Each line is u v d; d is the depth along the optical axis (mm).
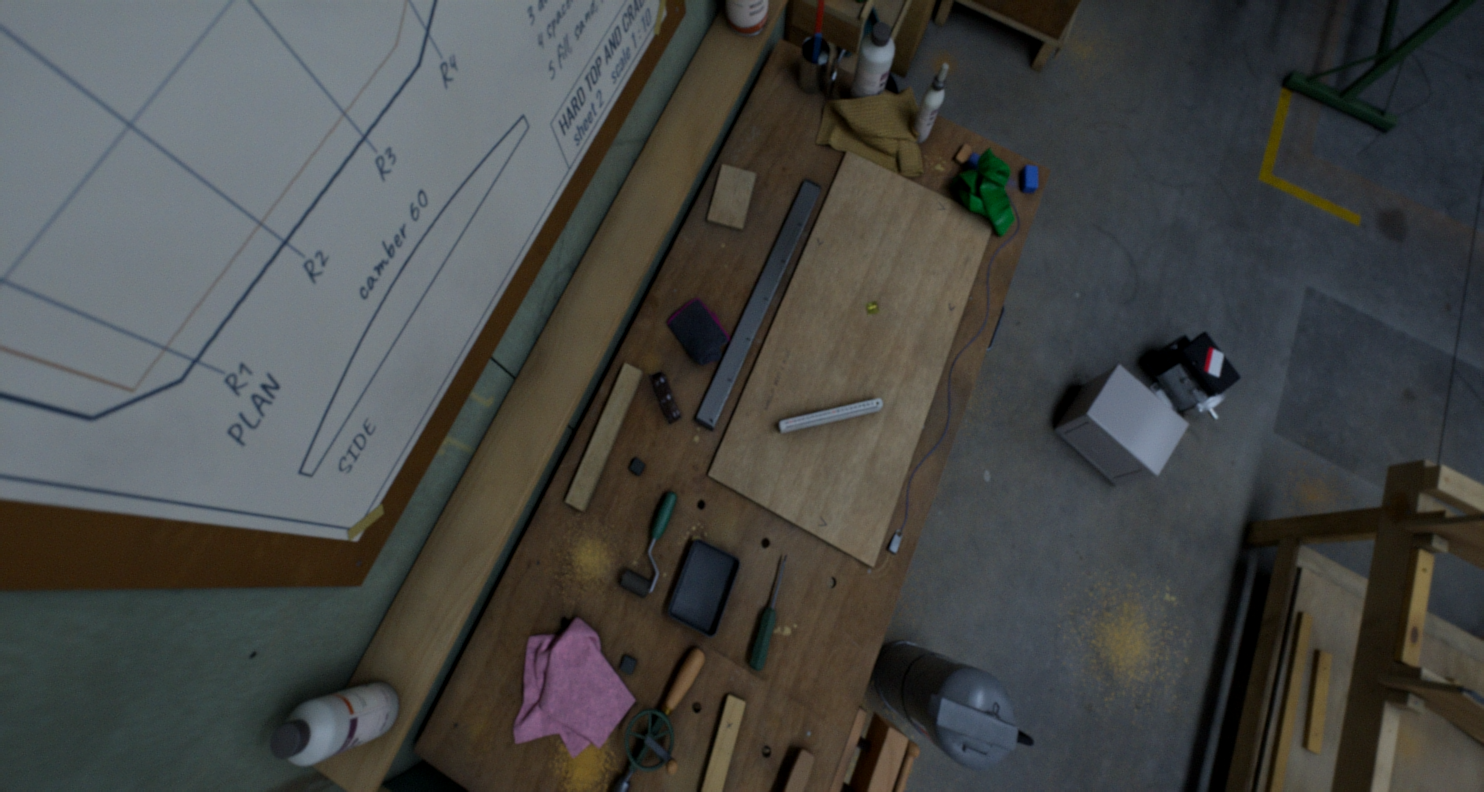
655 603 1137
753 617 1133
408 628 838
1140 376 2103
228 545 535
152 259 390
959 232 1317
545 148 744
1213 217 2255
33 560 395
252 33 393
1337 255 2222
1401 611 1390
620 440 1211
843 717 1094
